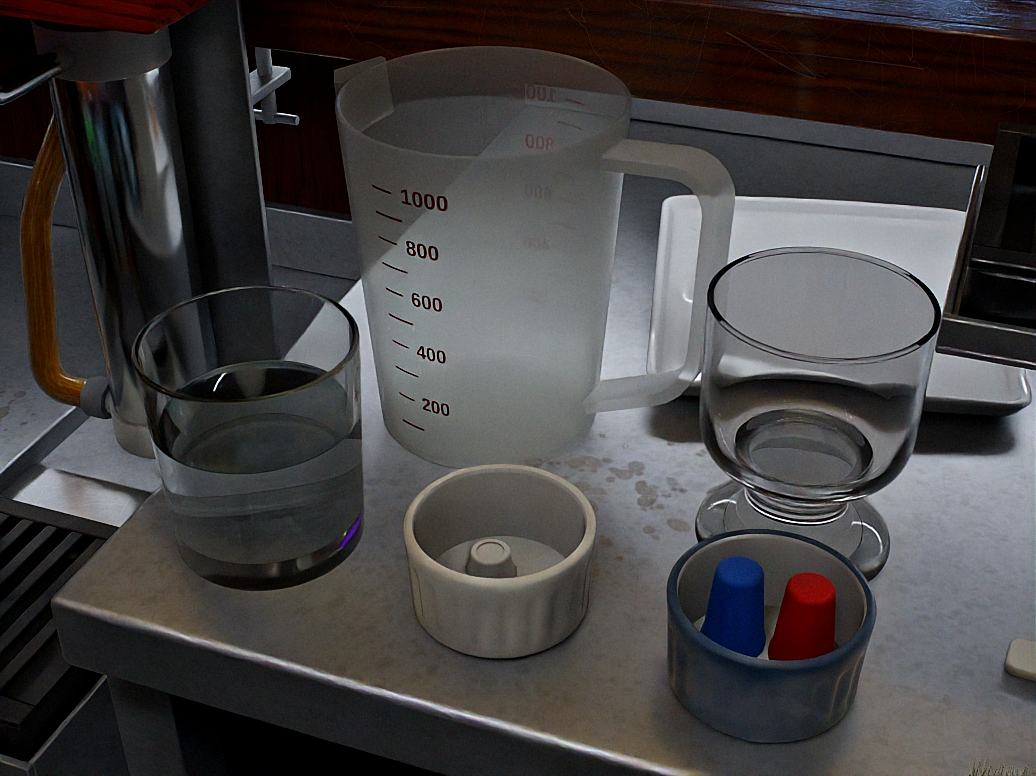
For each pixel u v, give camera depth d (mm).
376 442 605
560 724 469
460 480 524
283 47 651
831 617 468
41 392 928
